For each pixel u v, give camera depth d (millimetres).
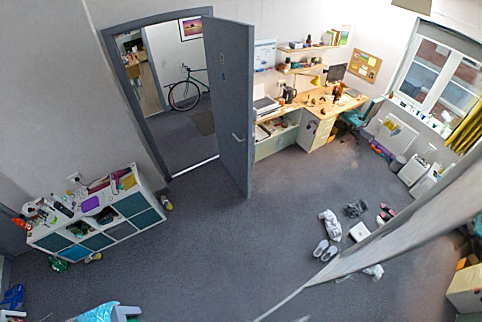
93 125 1394
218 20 1196
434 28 1554
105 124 1461
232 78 1419
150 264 1875
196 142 3181
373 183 2571
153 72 3149
